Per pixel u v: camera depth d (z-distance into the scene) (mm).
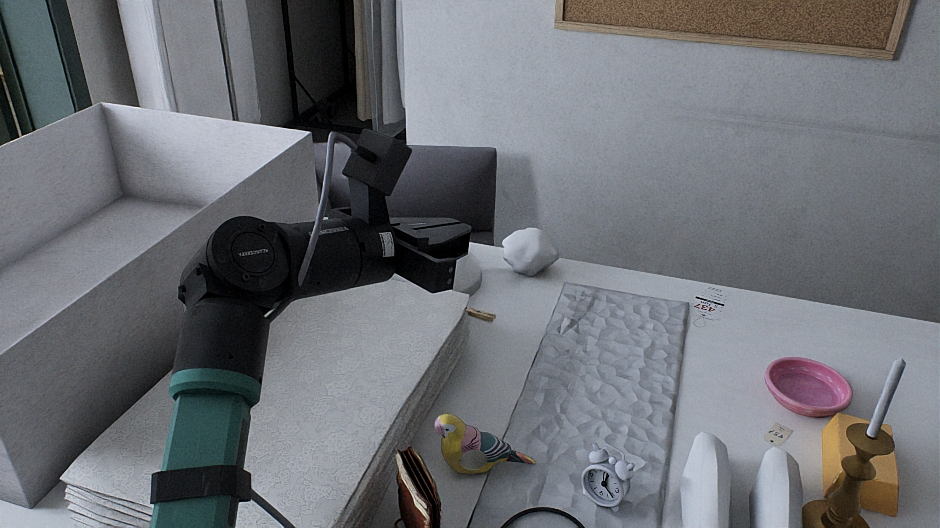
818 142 2224
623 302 1363
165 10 2855
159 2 2827
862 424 871
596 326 1297
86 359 990
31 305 1321
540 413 1107
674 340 1266
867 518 954
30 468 931
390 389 1017
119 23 3006
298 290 538
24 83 2876
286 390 1012
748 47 2157
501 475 1003
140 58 2933
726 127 2286
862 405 1137
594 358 1221
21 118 2970
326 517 833
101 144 1614
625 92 2329
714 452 969
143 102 3035
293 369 1051
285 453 913
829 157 2235
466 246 684
